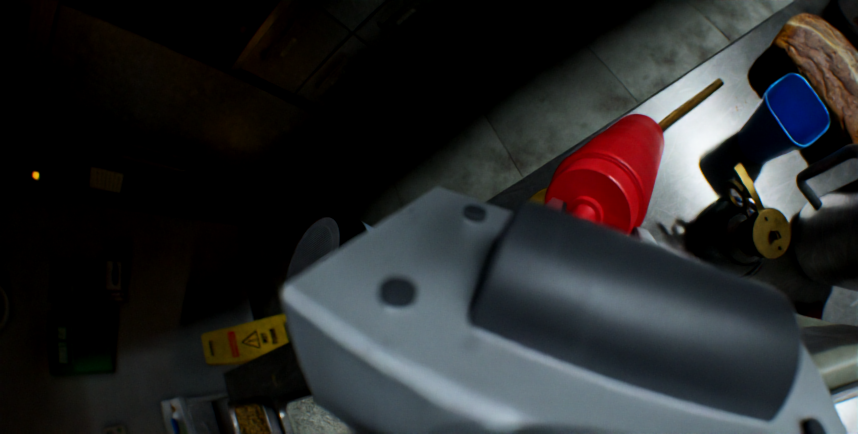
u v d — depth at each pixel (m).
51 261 0.771
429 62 1.573
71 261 0.895
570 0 1.218
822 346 0.050
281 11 0.949
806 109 0.147
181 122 1.085
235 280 1.979
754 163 0.226
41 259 0.711
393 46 1.386
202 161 1.357
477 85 1.400
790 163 0.201
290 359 0.487
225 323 1.725
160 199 1.378
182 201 1.508
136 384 0.971
